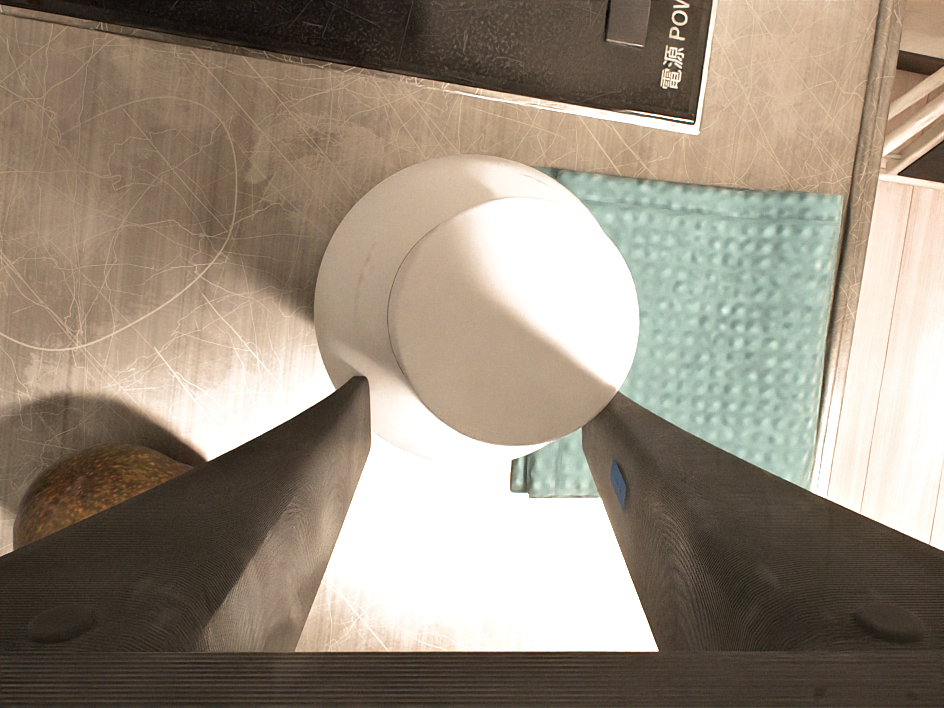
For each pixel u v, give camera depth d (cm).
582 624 36.8
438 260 12.1
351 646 35.0
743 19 35.4
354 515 34.5
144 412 32.7
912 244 131.9
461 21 33.0
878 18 36.4
